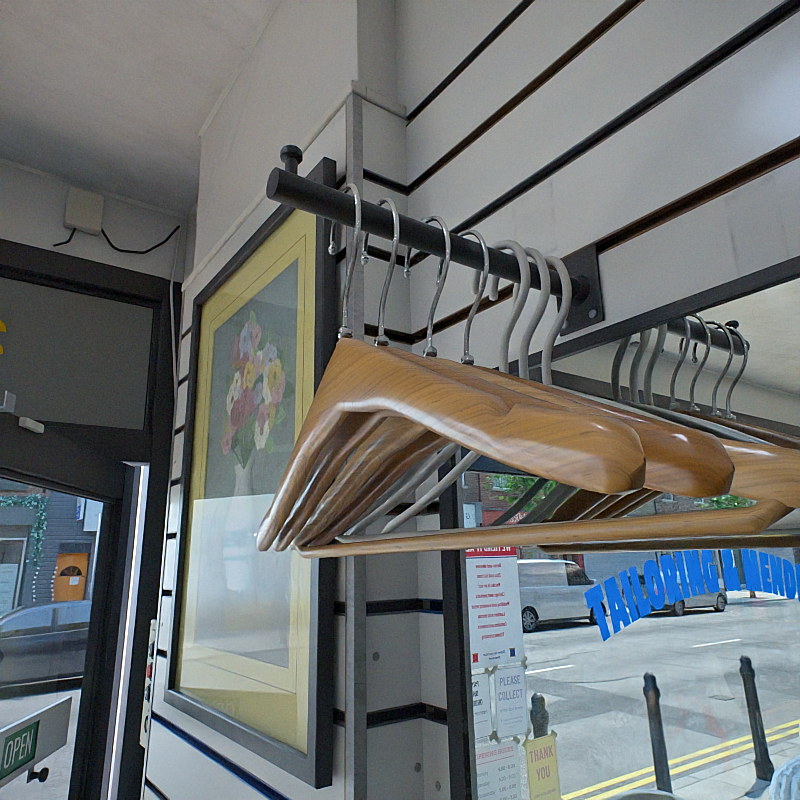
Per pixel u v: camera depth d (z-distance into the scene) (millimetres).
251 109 1138
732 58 449
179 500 1047
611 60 539
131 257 1621
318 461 457
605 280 512
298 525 496
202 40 1162
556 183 572
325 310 702
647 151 496
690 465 180
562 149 572
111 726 1661
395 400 284
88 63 1214
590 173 540
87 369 1524
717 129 450
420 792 610
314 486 461
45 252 1498
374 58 824
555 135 581
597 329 511
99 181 1575
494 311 618
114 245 1602
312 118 901
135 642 1432
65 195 1560
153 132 1402
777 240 406
